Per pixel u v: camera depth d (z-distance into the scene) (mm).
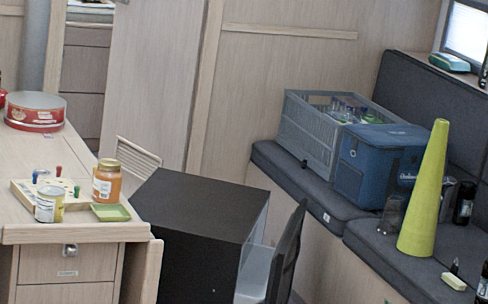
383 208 3660
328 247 3676
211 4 4009
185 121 4189
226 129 4242
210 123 4203
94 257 2497
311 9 4205
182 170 4250
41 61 3720
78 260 2482
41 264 2447
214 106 4183
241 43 4133
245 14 4096
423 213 3257
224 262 3261
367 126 3751
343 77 4379
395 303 3264
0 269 2545
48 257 2448
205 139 4220
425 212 3256
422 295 3107
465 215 3610
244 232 3331
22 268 2431
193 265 3285
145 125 4390
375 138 3605
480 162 3747
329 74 4346
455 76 4025
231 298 3292
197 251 3269
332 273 3647
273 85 4258
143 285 2514
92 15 5002
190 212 3426
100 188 2582
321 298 3720
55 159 2861
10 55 3778
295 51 4243
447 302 3015
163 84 4270
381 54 4415
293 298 3922
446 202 3597
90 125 5149
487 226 3671
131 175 4502
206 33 4044
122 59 4462
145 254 2504
